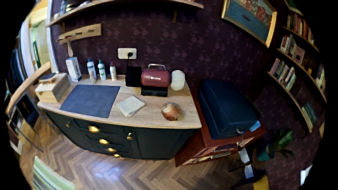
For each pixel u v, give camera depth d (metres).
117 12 0.437
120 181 0.806
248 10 0.368
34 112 0.700
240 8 0.379
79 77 0.615
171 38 0.605
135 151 0.782
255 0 0.268
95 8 0.367
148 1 0.381
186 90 0.711
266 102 0.890
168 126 0.475
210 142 0.532
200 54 0.689
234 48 0.635
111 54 0.643
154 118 0.494
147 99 0.586
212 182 0.897
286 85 0.512
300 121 0.302
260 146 0.857
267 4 0.226
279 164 0.424
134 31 0.552
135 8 0.440
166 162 1.091
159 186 0.848
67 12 0.229
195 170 1.034
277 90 0.704
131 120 0.463
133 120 0.465
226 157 1.097
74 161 0.770
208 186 0.857
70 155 0.801
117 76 0.725
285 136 0.445
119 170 0.906
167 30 0.565
